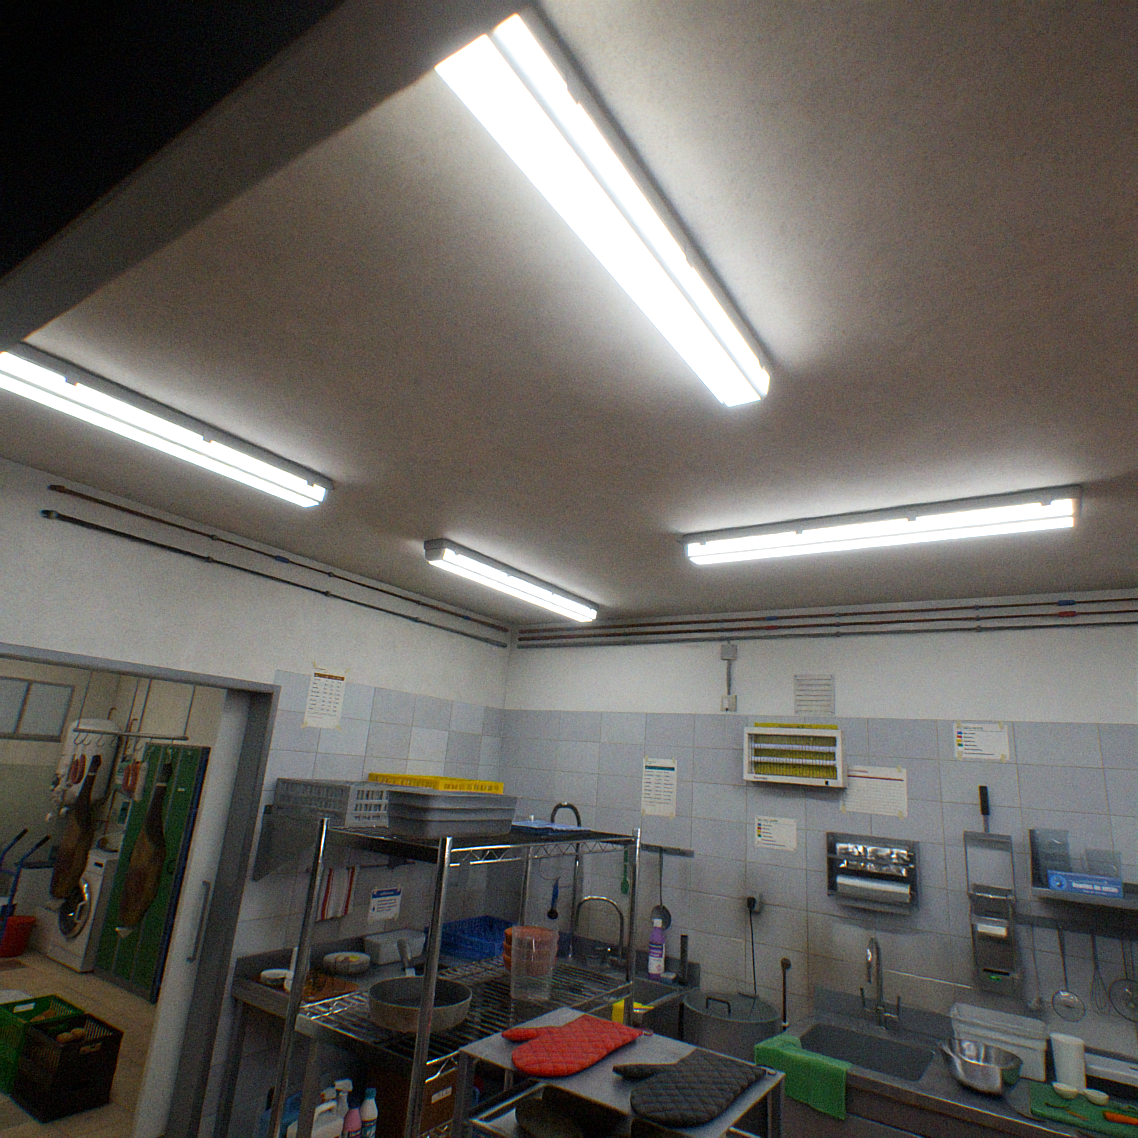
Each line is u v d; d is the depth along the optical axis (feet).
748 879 11.551
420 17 1.047
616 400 5.906
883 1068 9.311
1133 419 5.588
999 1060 8.227
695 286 4.133
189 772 18.545
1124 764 9.336
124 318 5.285
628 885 12.533
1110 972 8.869
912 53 2.963
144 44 2.123
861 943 10.432
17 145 2.762
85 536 8.870
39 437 7.569
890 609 11.470
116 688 24.953
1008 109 3.170
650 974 11.668
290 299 4.909
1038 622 10.299
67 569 8.673
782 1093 4.183
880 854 10.358
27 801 22.518
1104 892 8.375
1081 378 5.108
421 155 3.652
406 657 13.094
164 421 6.605
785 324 4.765
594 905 12.901
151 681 23.813
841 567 9.866
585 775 13.730
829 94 3.165
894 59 2.993
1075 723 9.740
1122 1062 8.424
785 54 3.007
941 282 4.265
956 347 4.868
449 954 12.185
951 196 3.651
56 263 1.664
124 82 2.131
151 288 4.907
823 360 5.133
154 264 4.655
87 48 2.541
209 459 7.003
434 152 3.628
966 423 5.840
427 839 4.947
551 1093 4.358
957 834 10.143
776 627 12.330
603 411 6.103
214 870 10.346
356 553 11.039
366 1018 4.818
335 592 11.917
